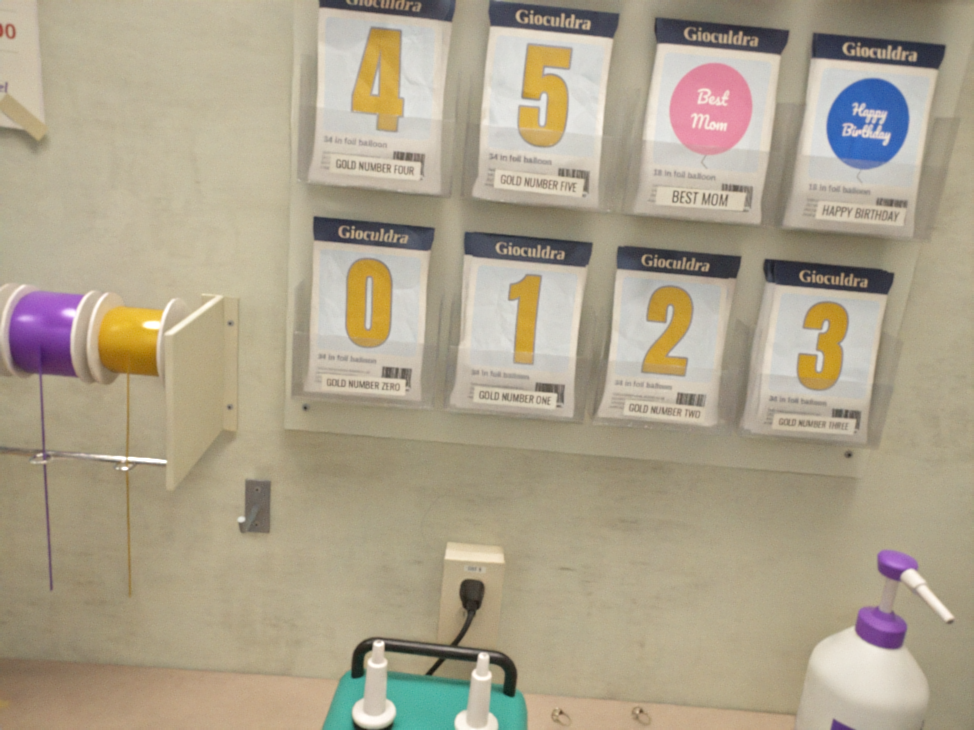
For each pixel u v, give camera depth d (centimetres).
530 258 91.9
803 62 88.0
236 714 102.6
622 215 92.4
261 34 87.8
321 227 91.6
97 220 93.1
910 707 86.0
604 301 95.1
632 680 111.2
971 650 110.3
